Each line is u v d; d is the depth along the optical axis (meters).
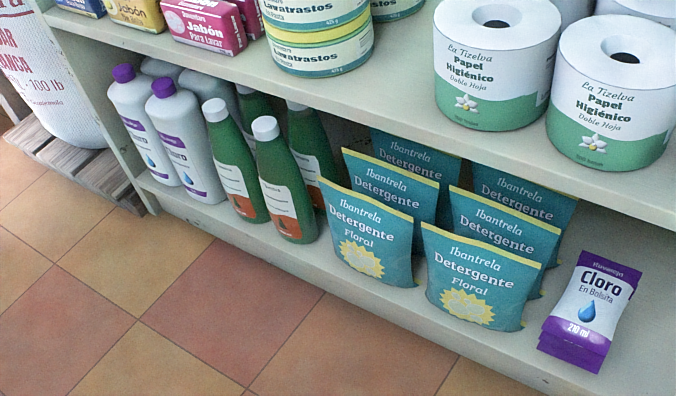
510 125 0.517
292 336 0.968
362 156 0.820
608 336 0.697
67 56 0.874
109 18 0.764
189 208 1.040
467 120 0.524
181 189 1.061
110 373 0.957
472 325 0.813
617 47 0.454
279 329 0.980
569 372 0.747
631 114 0.425
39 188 1.289
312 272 0.993
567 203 0.739
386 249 0.795
